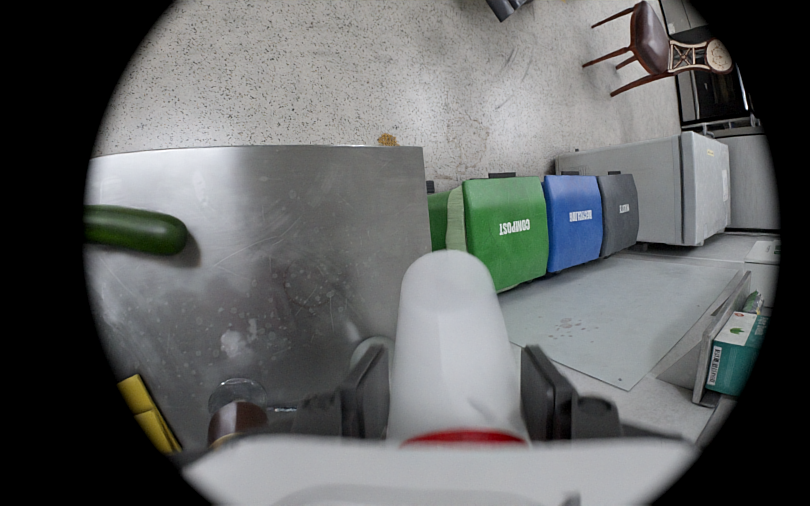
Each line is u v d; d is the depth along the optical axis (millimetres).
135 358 287
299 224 384
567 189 1130
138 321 291
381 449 54
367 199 431
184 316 318
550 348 730
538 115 1953
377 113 1370
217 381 337
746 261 778
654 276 1192
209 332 332
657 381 542
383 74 1375
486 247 908
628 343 700
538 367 102
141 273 293
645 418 452
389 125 1404
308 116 1212
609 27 2463
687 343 656
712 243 1681
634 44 1849
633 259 1515
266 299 366
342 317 419
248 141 1099
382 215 444
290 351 383
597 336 759
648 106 2893
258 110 1110
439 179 1564
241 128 1083
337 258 412
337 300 414
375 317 445
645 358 623
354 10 1281
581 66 2214
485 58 1696
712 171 1511
